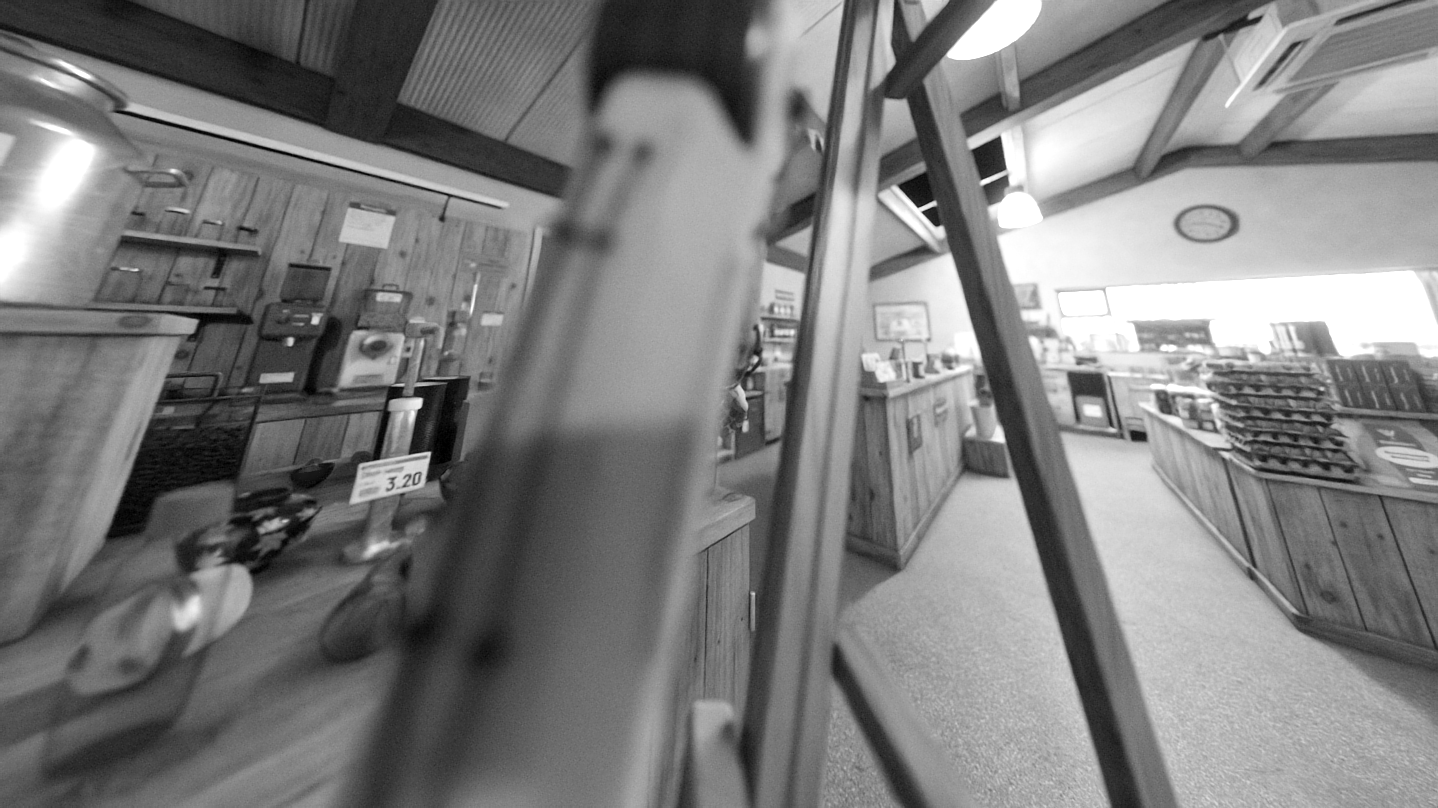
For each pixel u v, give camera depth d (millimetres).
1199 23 2679
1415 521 1486
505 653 98
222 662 342
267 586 446
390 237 2284
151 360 484
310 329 1801
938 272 7057
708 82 155
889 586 1840
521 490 106
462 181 2649
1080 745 1120
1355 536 1558
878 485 2138
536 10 2030
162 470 588
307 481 721
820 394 318
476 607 103
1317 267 4431
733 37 149
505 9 1997
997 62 2827
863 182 378
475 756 93
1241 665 1410
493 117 2618
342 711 299
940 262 7069
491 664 93
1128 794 299
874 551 2069
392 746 92
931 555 2114
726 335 145
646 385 122
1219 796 998
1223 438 2279
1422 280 4072
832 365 331
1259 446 1749
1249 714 1222
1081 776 1040
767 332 4954
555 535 106
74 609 405
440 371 2199
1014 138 3743
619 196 131
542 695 97
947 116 427
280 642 365
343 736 291
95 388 410
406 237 2344
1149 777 295
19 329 379
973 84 3236
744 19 150
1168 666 1401
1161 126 4340
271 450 1463
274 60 1989
